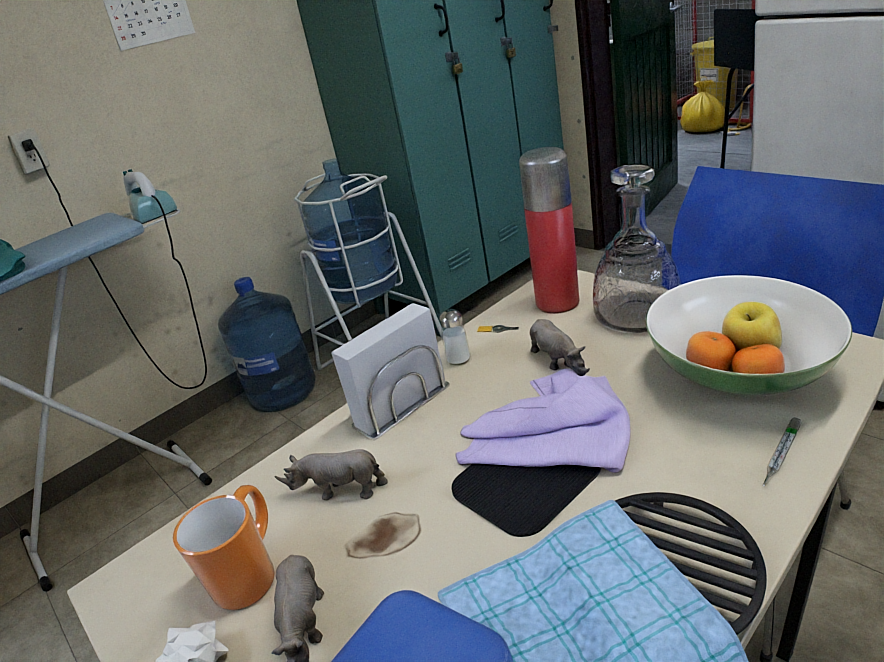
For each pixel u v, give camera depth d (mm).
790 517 588
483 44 2243
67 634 1504
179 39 1908
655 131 3180
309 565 591
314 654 555
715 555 569
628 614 512
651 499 626
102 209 1880
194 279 2159
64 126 1740
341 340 2640
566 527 611
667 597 519
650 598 522
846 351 795
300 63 2232
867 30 1274
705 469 667
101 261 1917
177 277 2112
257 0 2053
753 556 540
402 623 486
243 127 2143
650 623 500
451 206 2338
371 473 711
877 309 1090
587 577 551
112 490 2008
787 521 585
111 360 2017
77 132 1770
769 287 833
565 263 981
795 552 556
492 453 737
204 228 2138
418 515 688
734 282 856
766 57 1462
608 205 2902
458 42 2156
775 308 828
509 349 955
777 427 700
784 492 616
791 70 1434
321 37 2149
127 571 683
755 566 532
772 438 686
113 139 1849
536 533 635
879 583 1236
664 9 2985
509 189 2549
